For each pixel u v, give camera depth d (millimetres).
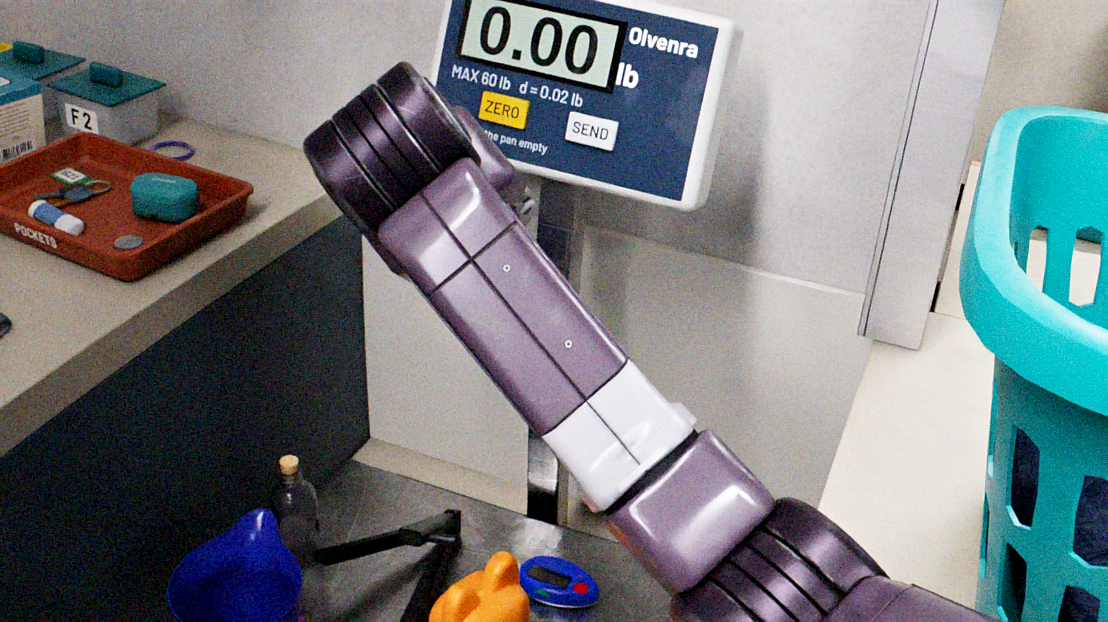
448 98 774
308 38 917
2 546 542
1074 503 479
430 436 1076
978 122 3646
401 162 472
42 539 582
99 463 640
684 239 974
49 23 925
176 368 721
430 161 482
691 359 1010
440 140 481
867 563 490
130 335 657
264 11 909
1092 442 456
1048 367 422
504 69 770
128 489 678
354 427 1045
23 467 558
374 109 469
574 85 772
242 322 805
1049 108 708
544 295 488
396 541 812
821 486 1058
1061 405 456
